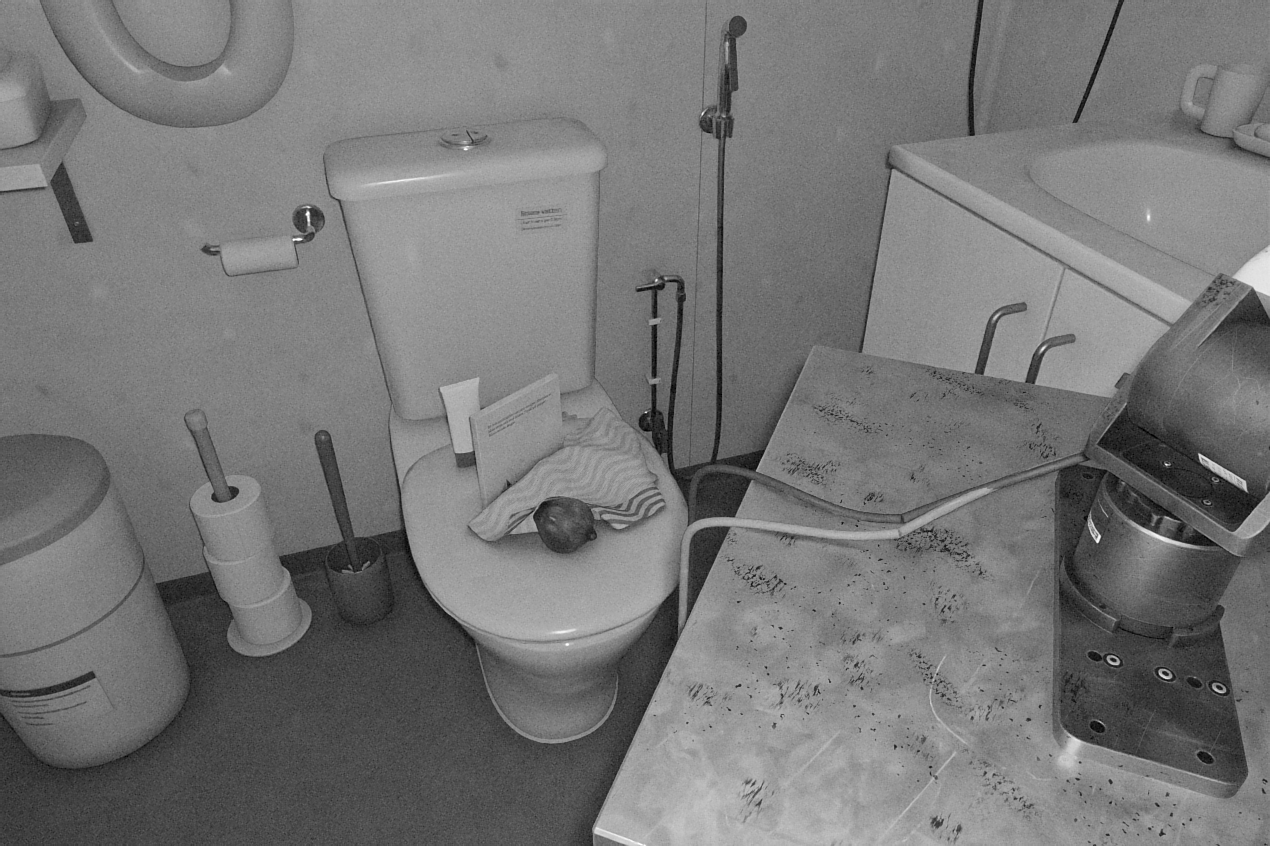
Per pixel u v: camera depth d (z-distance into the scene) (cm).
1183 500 37.1
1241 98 109.4
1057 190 111.1
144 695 135.7
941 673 40.1
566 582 106.0
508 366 139.7
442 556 110.1
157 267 130.8
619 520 112.9
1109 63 136.0
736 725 37.9
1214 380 35.8
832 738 37.3
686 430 182.6
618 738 140.2
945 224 104.4
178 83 112.3
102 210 124.2
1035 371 89.4
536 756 137.6
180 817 129.6
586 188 126.4
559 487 118.5
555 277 133.1
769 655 41.0
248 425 149.5
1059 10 143.0
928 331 111.7
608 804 34.9
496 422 110.6
